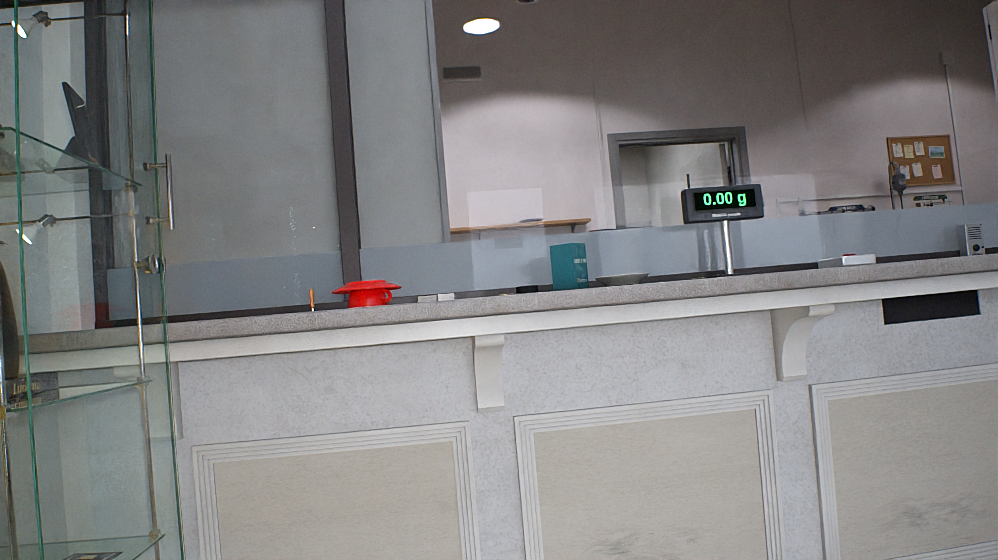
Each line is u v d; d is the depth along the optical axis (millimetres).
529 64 4794
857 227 1864
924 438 1724
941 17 5090
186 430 1577
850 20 5021
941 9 5094
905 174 4976
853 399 1714
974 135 5056
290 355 1607
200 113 1757
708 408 1672
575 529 1637
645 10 4888
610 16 4863
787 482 1689
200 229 1741
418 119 1804
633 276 1543
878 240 1867
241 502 1577
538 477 1637
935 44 5071
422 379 1629
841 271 1480
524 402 1646
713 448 1676
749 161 4889
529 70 4791
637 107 4842
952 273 1505
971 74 5084
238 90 1769
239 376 1594
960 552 1707
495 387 1602
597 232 1802
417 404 1625
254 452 1577
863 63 5010
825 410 1699
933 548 1711
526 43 4801
